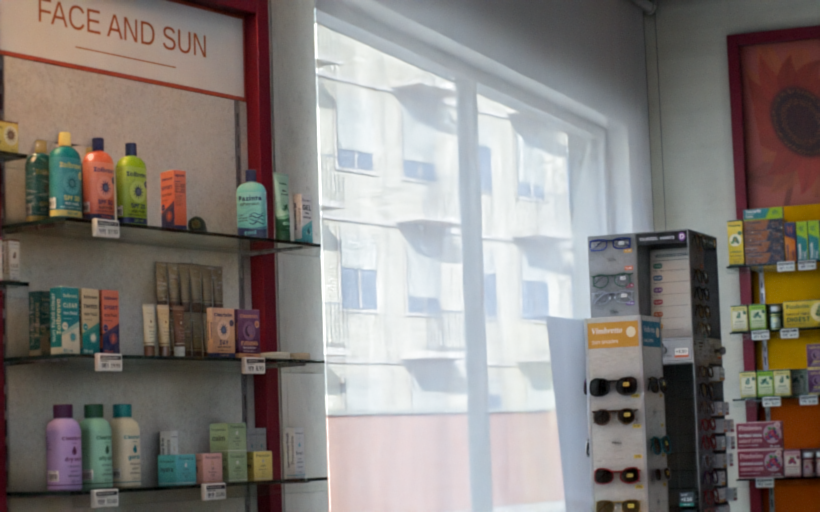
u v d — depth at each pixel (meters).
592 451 5.114
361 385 4.687
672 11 7.464
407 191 5.051
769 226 7.017
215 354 3.909
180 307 3.843
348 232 4.677
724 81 7.360
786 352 7.193
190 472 3.813
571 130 6.454
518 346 5.795
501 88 5.813
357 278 4.709
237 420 4.241
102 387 3.891
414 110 5.137
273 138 4.467
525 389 5.829
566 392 6.206
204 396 4.154
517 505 5.690
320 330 4.628
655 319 5.187
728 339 7.280
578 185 6.485
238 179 4.319
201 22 4.248
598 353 5.126
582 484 6.302
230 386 4.231
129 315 3.977
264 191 4.125
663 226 7.416
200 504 4.113
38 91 3.806
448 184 5.336
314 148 4.667
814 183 7.197
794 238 6.974
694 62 7.414
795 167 7.231
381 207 4.880
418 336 5.053
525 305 5.882
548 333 6.073
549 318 6.093
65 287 3.559
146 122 4.070
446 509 5.155
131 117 4.032
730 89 7.316
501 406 5.618
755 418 7.183
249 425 4.274
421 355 5.064
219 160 4.263
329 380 4.516
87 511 3.824
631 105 7.192
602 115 6.817
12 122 3.481
